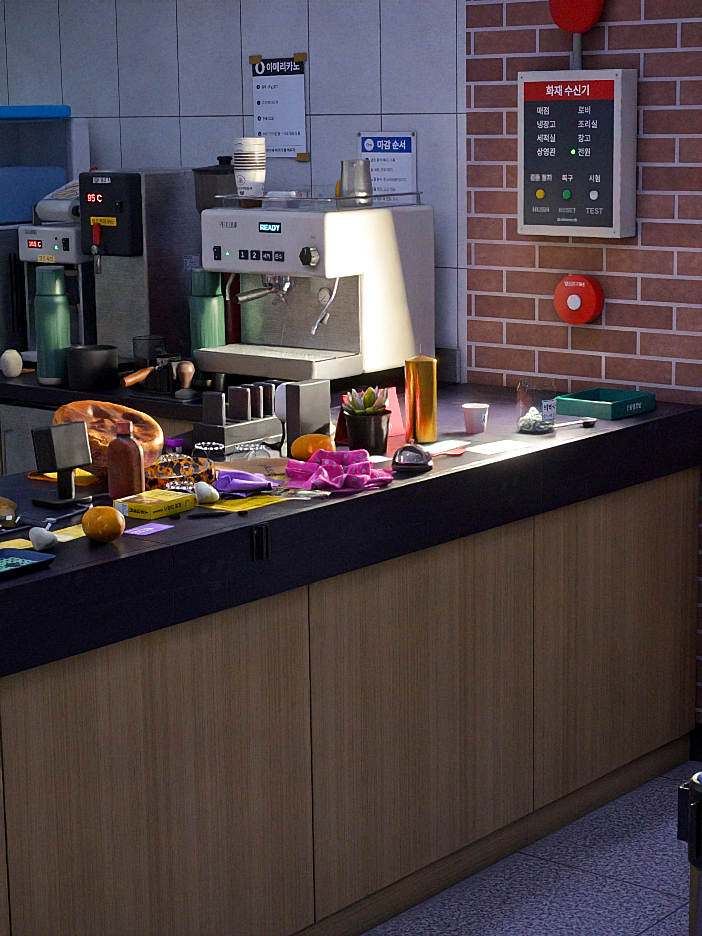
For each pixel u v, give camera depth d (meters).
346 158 5.237
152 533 3.341
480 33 4.898
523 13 4.807
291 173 5.370
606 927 3.854
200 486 3.561
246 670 3.461
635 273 4.715
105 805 3.221
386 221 4.828
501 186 4.928
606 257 4.761
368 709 3.753
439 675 3.925
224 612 3.399
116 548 3.231
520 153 4.786
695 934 2.075
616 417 4.467
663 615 4.614
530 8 4.792
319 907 3.699
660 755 4.706
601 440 4.275
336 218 4.678
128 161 5.771
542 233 4.780
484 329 5.030
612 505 4.379
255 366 4.804
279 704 3.543
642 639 4.549
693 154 4.565
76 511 3.533
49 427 3.537
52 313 5.091
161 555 3.233
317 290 4.885
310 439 3.928
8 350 5.316
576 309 4.792
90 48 5.801
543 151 4.742
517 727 4.171
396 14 5.057
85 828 3.190
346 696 3.695
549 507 4.140
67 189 5.495
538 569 4.169
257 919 3.559
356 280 4.798
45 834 3.121
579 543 4.287
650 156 4.639
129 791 3.261
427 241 4.967
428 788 3.937
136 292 5.262
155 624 3.239
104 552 3.203
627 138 4.621
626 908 3.944
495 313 4.999
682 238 4.618
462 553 3.943
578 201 4.699
